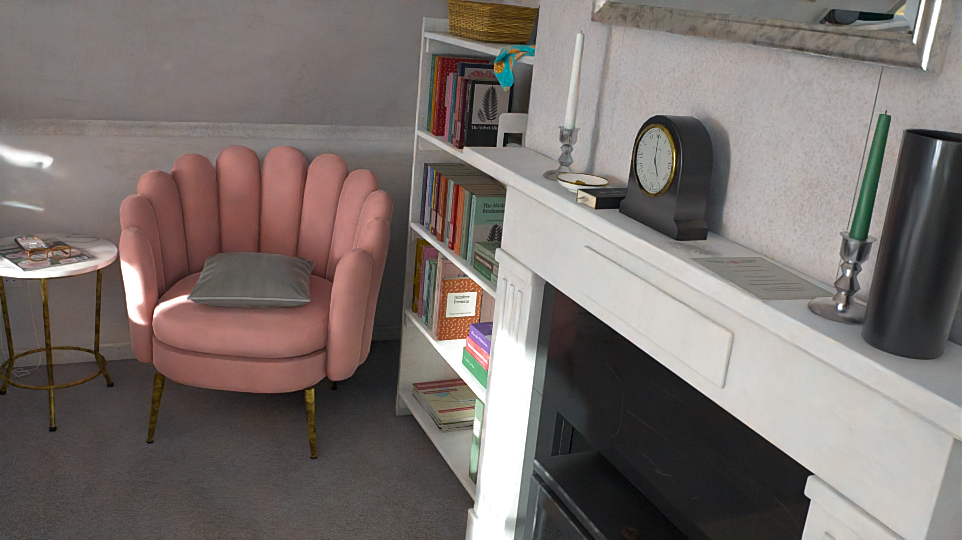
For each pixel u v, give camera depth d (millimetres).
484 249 2382
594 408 1727
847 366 987
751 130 1353
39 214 3050
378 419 3045
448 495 2633
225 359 2618
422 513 2532
